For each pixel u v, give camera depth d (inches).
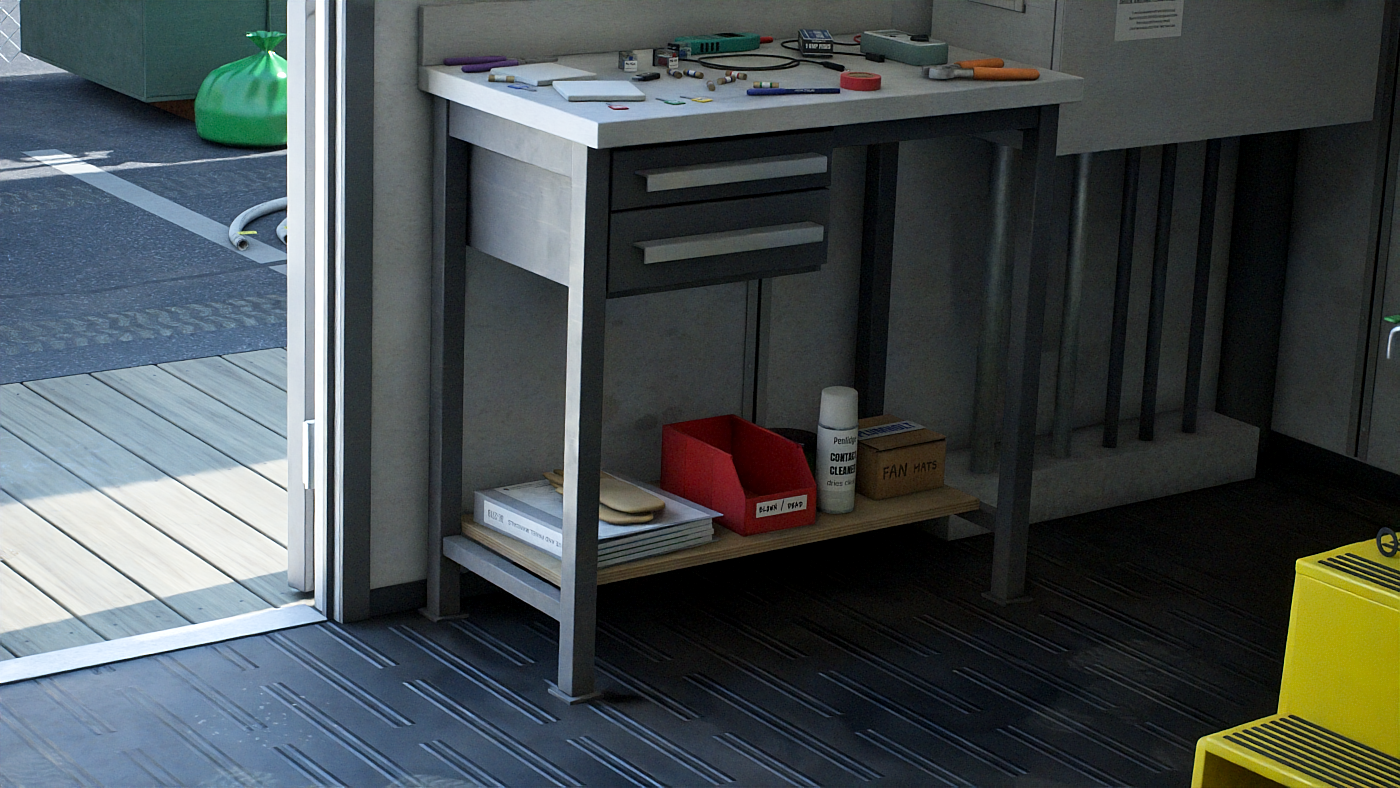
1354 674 147.30
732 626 183.17
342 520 179.01
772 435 185.62
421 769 159.96
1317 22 197.88
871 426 192.28
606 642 179.63
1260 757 145.24
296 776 158.40
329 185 173.92
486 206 174.04
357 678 172.36
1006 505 187.70
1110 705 172.94
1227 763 149.10
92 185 298.51
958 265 203.94
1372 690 146.52
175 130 327.56
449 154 174.08
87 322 247.05
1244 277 218.57
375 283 176.64
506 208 172.18
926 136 175.47
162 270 265.42
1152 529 204.99
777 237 168.75
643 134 161.12
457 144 174.23
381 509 180.96
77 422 219.38
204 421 220.91
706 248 165.94
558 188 167.19
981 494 201.42
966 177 202.33
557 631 181.12
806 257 172.12
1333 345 217.42
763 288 194.13
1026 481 187.38
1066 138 187.02
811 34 183.26
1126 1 187.07
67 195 293.60
